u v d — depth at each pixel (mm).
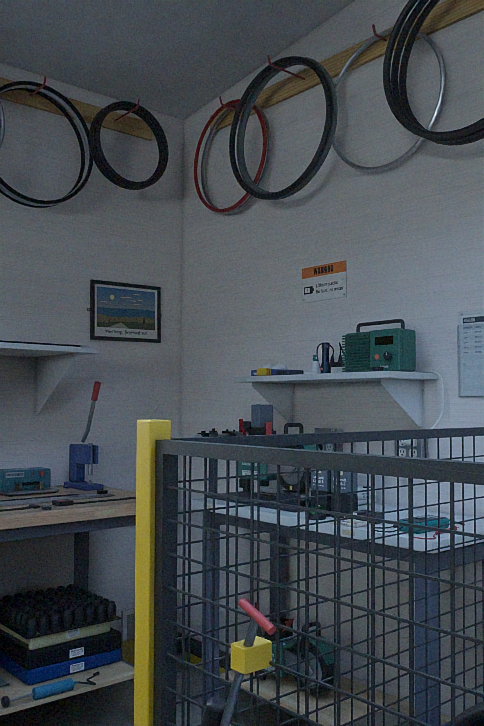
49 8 2782
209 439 1168
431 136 2299
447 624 2443
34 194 3200
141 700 1073
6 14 2796
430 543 1932
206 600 988
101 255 3413
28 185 3183
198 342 3592
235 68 3309
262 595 3160
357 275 2814
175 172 3719
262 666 880
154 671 1066
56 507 2515
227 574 962
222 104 3324
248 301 3311
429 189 2570
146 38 3027
